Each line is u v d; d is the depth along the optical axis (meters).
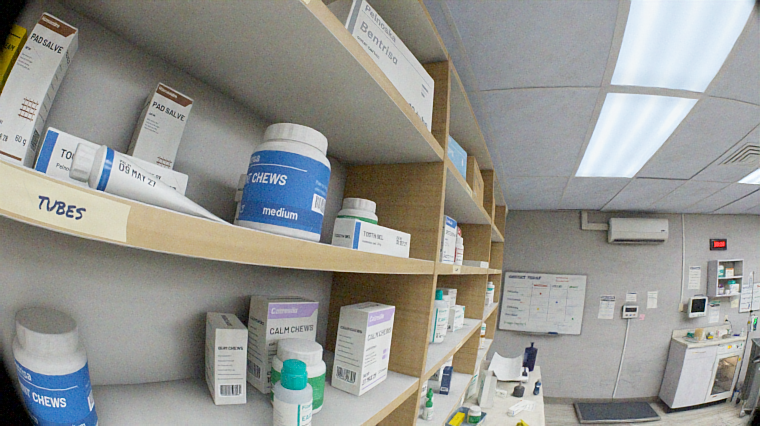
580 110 1.230
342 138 0.467
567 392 2.726
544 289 3.211
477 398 1.457
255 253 0.169
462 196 0.752
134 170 0.127
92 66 0.166
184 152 0.293
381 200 0.559
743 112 0.655
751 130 0.713
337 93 0.330
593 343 2.755
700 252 2.257
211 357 0.266
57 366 0.084
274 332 0.329
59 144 0.110
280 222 0.222
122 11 0.154
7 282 0.085
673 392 1.765
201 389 0.260
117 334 0.201
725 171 1.238
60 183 0.064
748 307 1.478
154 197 0.140
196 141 0.308
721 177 1.347
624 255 2.823
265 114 0.396
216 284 0.336
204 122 0.315
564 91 1.122
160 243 0.112
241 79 0.302
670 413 1.680
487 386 1.374
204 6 0.179
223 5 0.182
